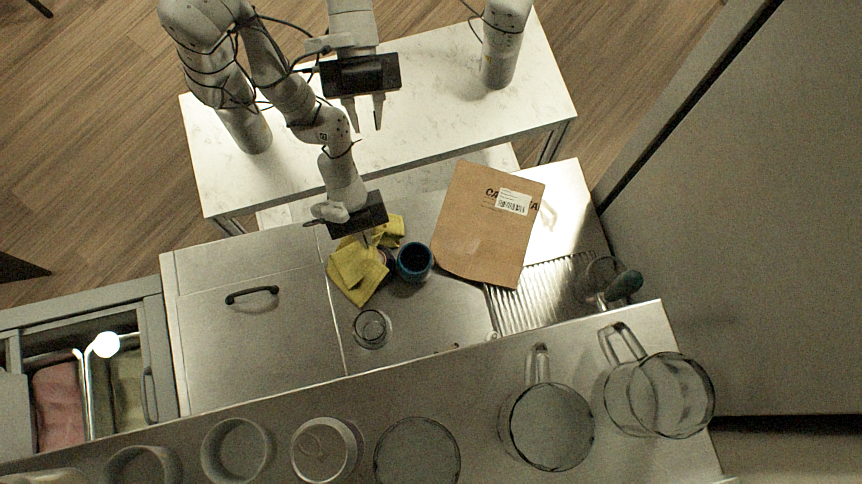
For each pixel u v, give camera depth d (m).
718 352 1.058
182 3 0.836
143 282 1.428
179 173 2.405
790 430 0.961
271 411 0.712
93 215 2.357
